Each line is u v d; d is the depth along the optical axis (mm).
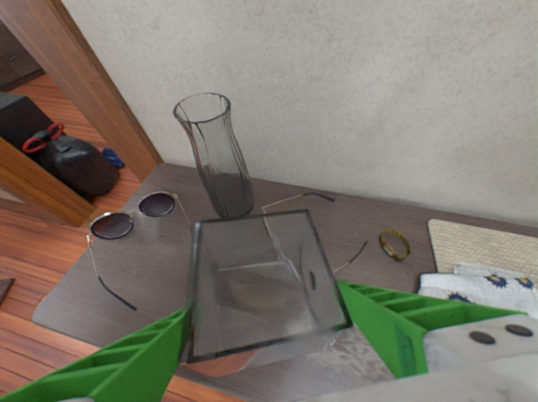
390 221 372
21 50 2446
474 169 324
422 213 381
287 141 371
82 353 909
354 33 229
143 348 66
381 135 317
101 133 456
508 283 285
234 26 251
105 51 319
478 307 62
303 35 241
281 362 255
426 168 344
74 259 1171
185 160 490
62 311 294
